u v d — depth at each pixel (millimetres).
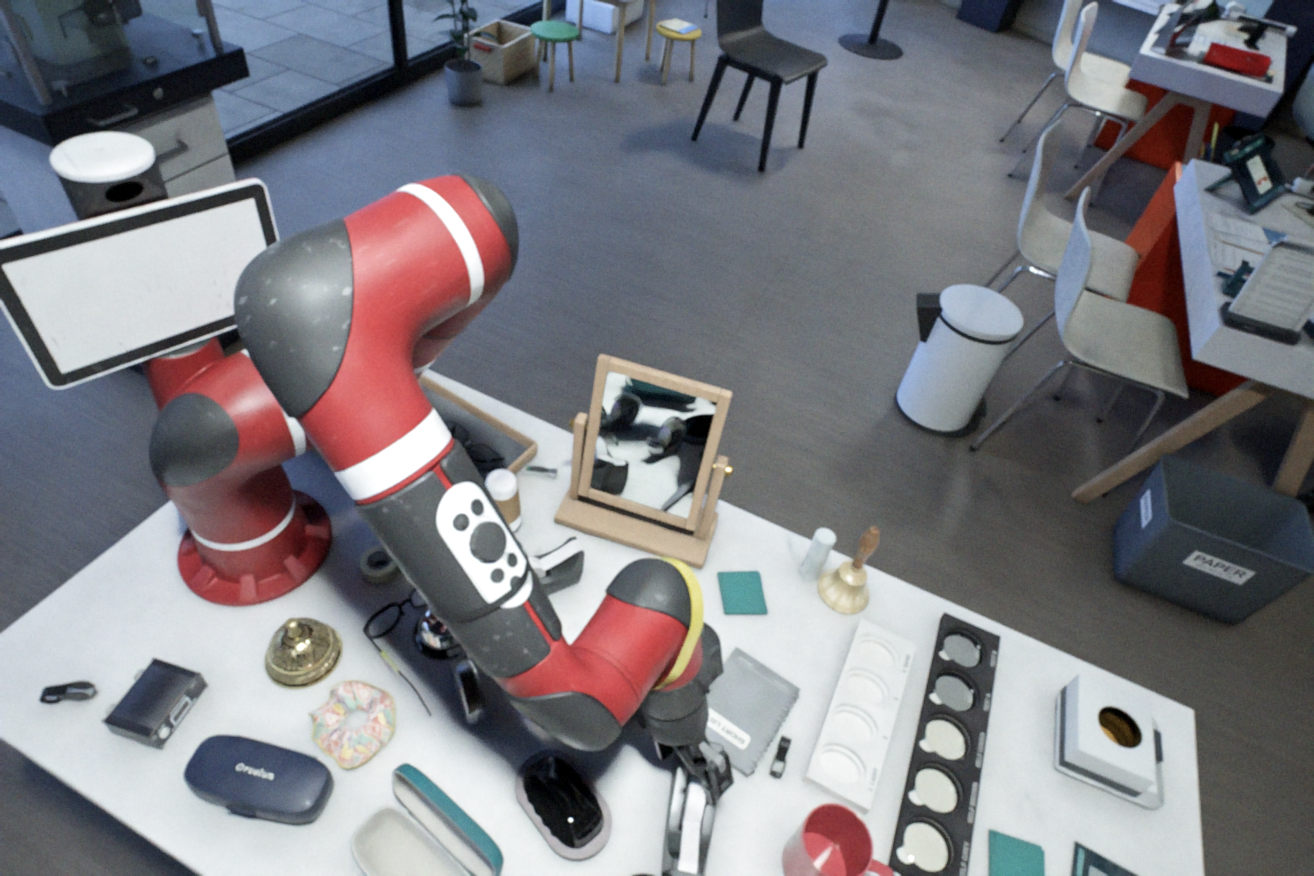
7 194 2139
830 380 2754
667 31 4273
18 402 2234
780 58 3710
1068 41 4325
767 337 2885
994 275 3079
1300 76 4920
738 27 3763
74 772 895
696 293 3029
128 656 997
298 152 3427
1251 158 2434
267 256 528
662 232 3315
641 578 747
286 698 985
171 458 838
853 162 4033
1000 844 959
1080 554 2320
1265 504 2196
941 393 2515
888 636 1137
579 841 884
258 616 1059
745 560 1227
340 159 3427
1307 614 2262
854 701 1057
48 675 968
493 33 4325
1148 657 2088
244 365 854
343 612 1079
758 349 2828
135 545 1112
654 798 954
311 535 1135
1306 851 1770
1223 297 1999
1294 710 2027
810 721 1050
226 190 782
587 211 3363
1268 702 2035
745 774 986
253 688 988
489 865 847
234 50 2073
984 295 2456
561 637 648
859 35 5496
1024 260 3530
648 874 888
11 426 2170
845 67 5025
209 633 1033
